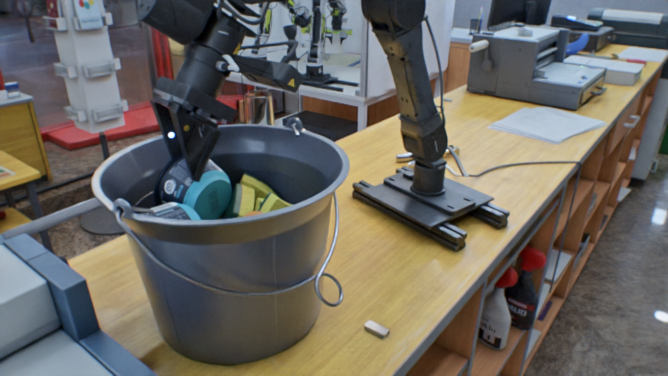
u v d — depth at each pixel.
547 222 1.364
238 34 0.613
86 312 0.548
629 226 2.751
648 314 2.068
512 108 1.659
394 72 0.825
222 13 0.600
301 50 3.573
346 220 0.954
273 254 0.547
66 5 2.189
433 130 0.874
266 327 0.598
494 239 0.893
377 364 0.619
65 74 2.371
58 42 2.347
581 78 1.718
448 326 1.007
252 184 0.719
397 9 0.715
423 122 0.849
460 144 1.339
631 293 2.199
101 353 0.532
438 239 0.875
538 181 1.124
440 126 0.885
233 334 0.587
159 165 0.697
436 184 0.938
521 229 0.936
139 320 0.689
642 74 2.179
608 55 2.595
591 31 2.704
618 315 2.063
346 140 1.361
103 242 2.565
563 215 1.543
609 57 2.411
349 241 0.884
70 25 2.227
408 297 0.741
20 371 0.510
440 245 0.874
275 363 0.619
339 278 0.783
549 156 1.264
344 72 2.914
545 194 1.063
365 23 2.251
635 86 1.970
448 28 2.956
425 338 0.662
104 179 0.586
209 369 0.609
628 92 1.879
